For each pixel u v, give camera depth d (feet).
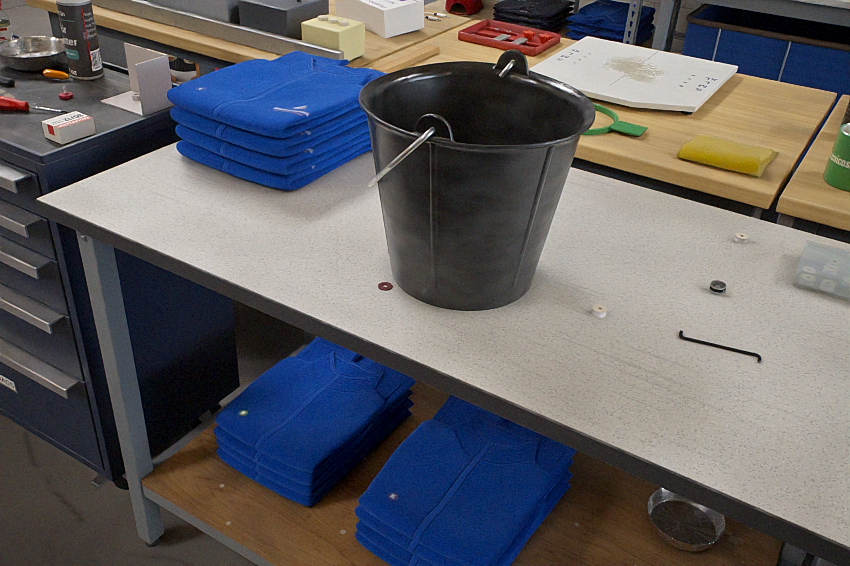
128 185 4.583
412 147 3.123
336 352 6.224
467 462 5.254
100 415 5.577
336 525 5.279
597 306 3.723
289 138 4.461
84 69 5.645
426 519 4.814
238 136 4.505
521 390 3.239
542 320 3.658
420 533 4.738
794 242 4.392
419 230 3.474
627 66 6.185
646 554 5.208
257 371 7.686
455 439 5.452
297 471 5.240
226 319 6.408
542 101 3.819
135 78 5.453
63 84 5.590
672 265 4.126
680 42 17.858
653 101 5.558
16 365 5.627
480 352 3.436
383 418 5.793
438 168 3.220
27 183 4.727
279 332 8.221
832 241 4.422
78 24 5.486
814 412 3.216
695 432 3.082
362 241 4.181
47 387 5.521
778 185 4.694
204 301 6.111
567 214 4.546
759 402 3.250
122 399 5.148
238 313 8.466
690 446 3.017
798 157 5.136
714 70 6.202
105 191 4.508
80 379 5.462
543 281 3.938
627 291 3.898
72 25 5.481
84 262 4.665
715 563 5.179
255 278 3.837
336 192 4.639
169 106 5.344
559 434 3.114
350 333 3.512
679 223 4.517
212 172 4.778
